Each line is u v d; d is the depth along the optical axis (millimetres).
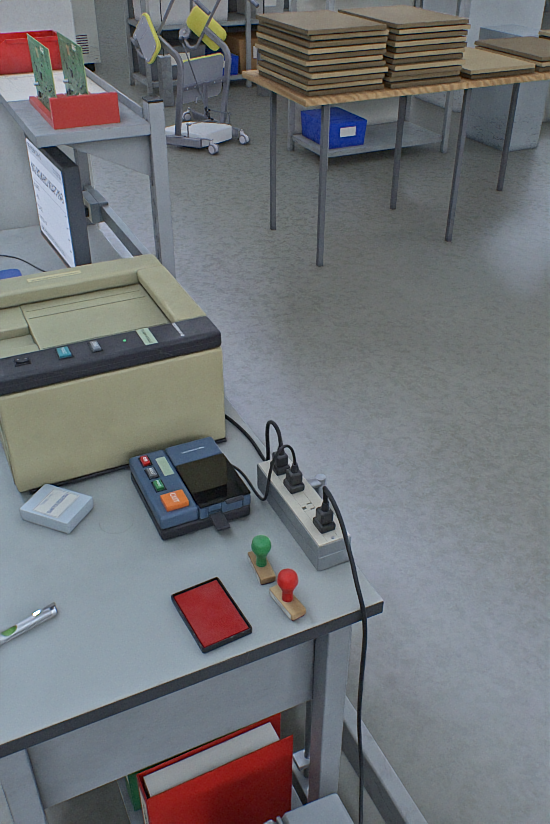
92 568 1171
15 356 1231
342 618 1100
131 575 1159
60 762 1115
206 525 1233
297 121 6079
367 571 2404
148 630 1074
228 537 1227
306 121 5967
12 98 1695
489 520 2596
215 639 1050
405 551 2475
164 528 1199
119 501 1298
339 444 2947
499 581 2369
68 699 983
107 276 1492
